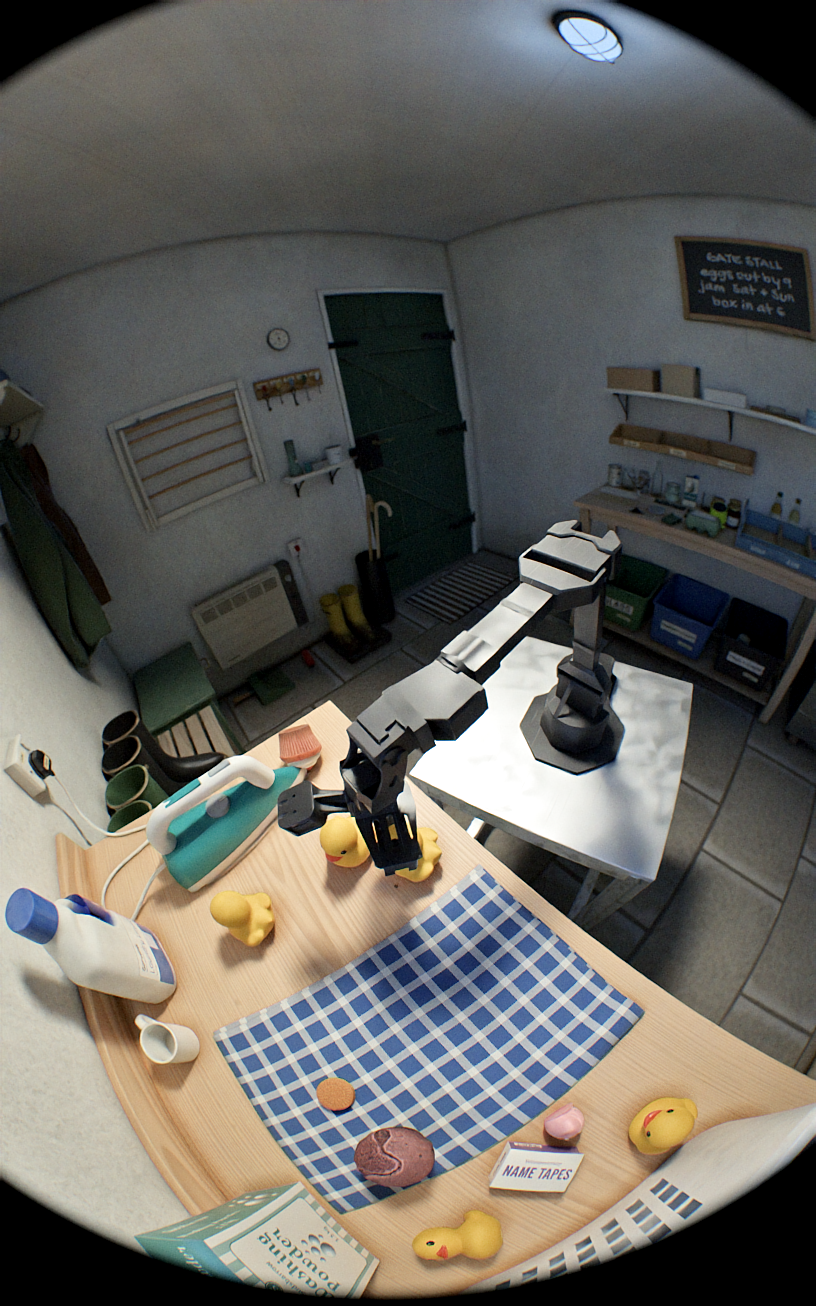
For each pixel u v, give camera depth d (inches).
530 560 16.98
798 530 42.06
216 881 19.29
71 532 46.13
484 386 89.62
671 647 66.26
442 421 93.62
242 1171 4.74
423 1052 10.68
